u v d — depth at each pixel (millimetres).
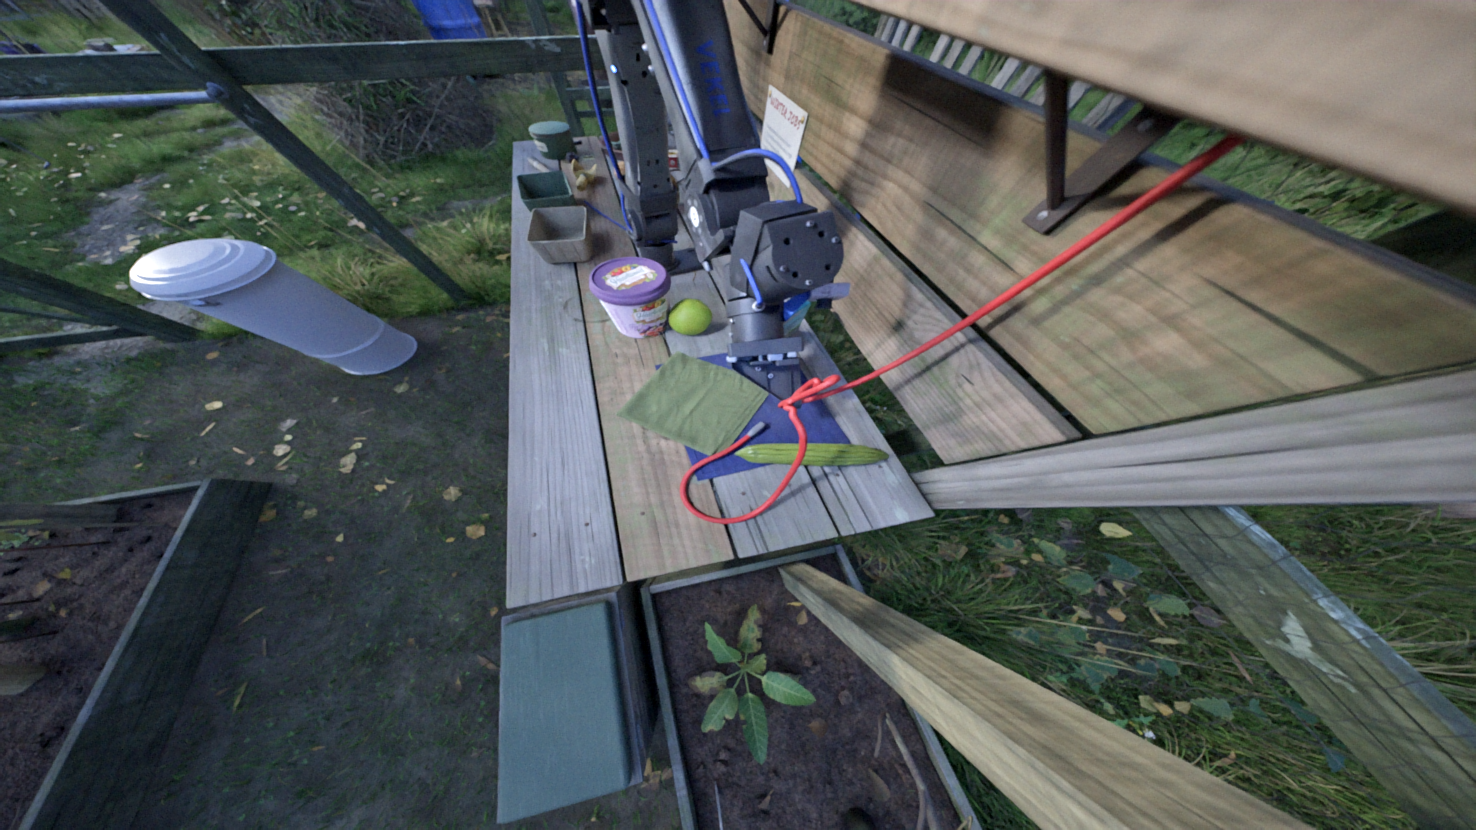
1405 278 111
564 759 611
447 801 744
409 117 2164
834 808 670
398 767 772
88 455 1184
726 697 718
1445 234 154
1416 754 230
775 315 299
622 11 245
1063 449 226
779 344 283
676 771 674
